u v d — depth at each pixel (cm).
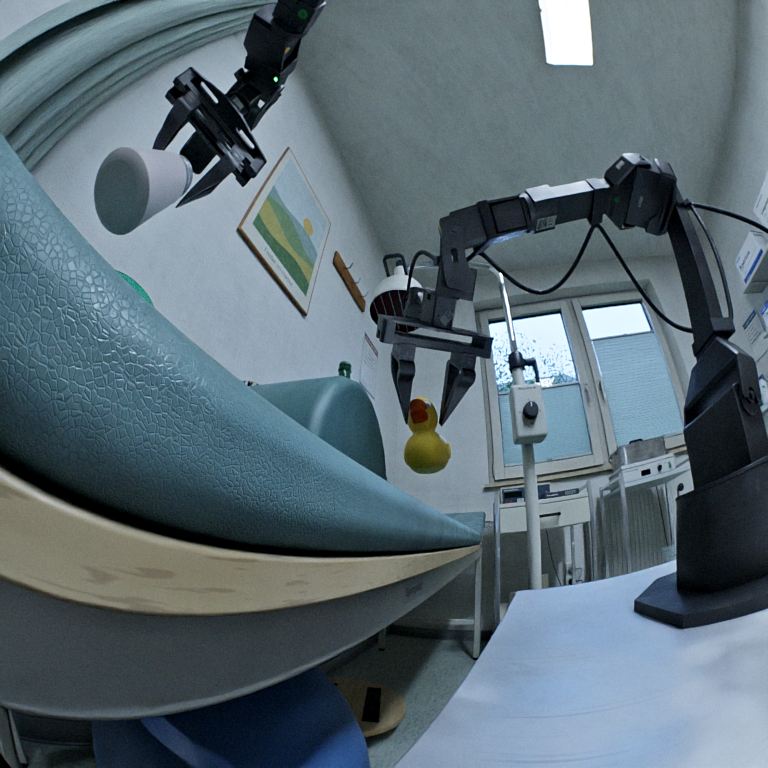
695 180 124.8
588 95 113.8
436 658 117.7
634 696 5.5
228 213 78.5
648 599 14.3
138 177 11.6
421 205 203.3
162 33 25.6
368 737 52.2
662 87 85.4
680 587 12.8
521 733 6.2
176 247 59.9
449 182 185.7
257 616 8.2
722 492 10.8
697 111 82.5
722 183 105.1
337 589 10.5
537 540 55.5
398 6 91.8
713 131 85.1
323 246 136.8
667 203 24.6
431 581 32.6
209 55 57.9
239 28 60.6
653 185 24.6
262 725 16.6
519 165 167.1
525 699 8.6
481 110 140.2
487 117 143.4
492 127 148.4
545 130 142.2
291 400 21.9
